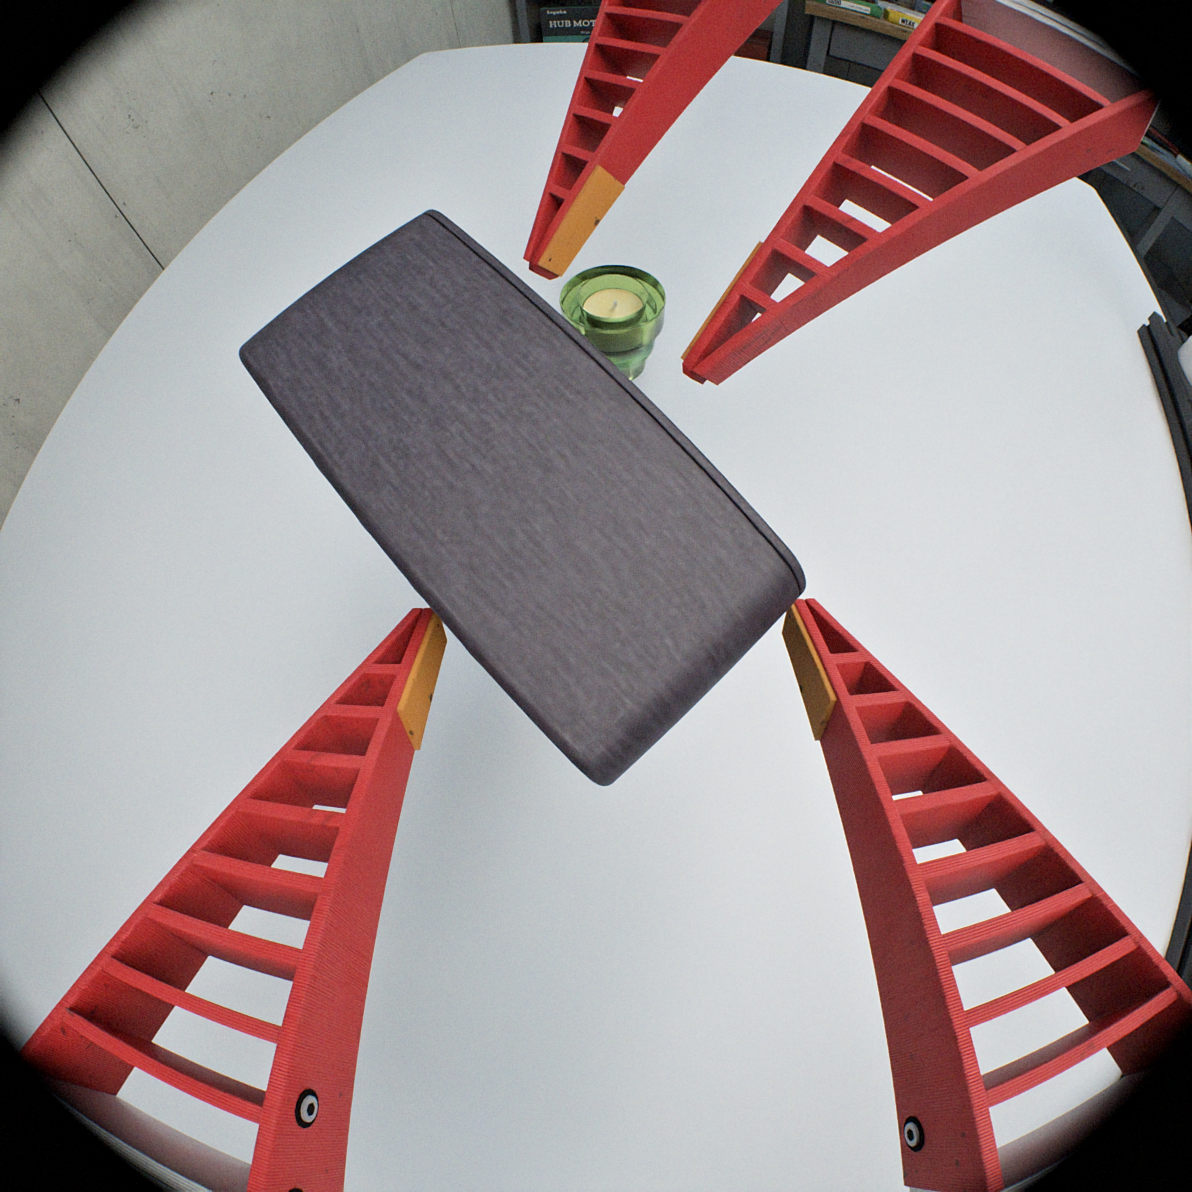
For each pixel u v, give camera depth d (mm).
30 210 358
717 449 334
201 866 50
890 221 69
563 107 528
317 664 302
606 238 413
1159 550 290
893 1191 159
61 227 426
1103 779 242
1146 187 746
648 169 456
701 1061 215
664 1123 201
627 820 265
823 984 225
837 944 233
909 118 58
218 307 435
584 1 1194
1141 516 301
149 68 398
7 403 455
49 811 270
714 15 66
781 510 318
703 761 273
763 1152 187
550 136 496
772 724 277
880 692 77
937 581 297
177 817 271
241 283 445
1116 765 243
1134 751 244
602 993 234
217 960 238
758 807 263
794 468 327
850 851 64
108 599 329
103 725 294
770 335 79
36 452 535
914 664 281
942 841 63
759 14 69
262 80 621
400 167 496
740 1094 205
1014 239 420
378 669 82
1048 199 464
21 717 298
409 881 258
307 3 577
